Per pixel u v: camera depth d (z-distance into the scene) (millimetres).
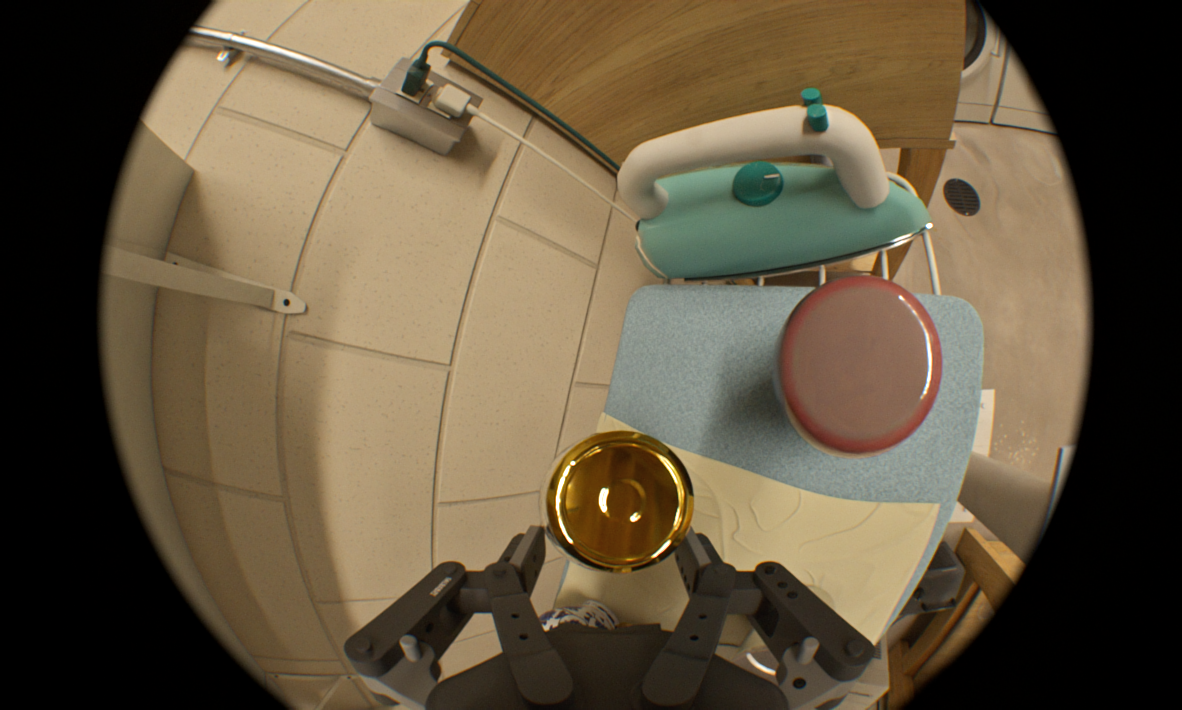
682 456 230
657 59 218
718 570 69
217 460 93
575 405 460
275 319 164
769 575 60
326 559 167
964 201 383
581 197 435
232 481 103
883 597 65
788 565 132
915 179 198
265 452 144
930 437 92
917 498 84
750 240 197
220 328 115
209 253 98
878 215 128
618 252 507
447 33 230
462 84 269
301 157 158
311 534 163
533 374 398
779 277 952
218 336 113
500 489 363
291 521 148
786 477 163
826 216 151
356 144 200
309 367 193
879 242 146
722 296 242
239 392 129
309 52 117
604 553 88
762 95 220
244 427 129
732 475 193
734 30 155
